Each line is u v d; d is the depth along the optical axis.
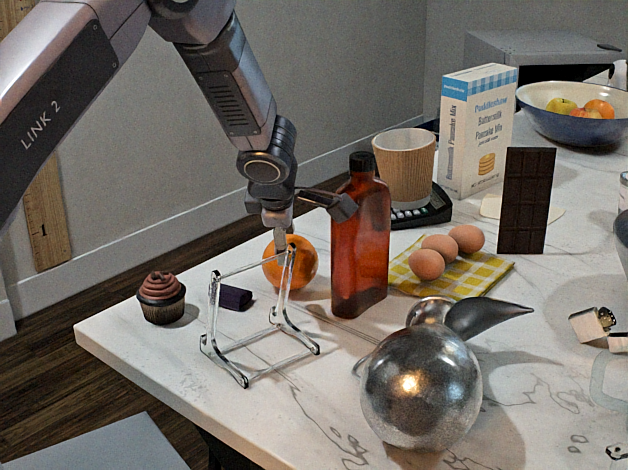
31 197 2.570
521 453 0.741
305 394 0.838
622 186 1.204
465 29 3.985
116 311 1.001
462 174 1.293
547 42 2.829
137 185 2.943
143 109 2.857
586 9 3.489
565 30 3.063
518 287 1.042
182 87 2.971
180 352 0.915
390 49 3.952
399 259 1.102
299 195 0.868
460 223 1.232
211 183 3.248
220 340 0.938
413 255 1.030
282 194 0.840
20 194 0.462
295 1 3.309
